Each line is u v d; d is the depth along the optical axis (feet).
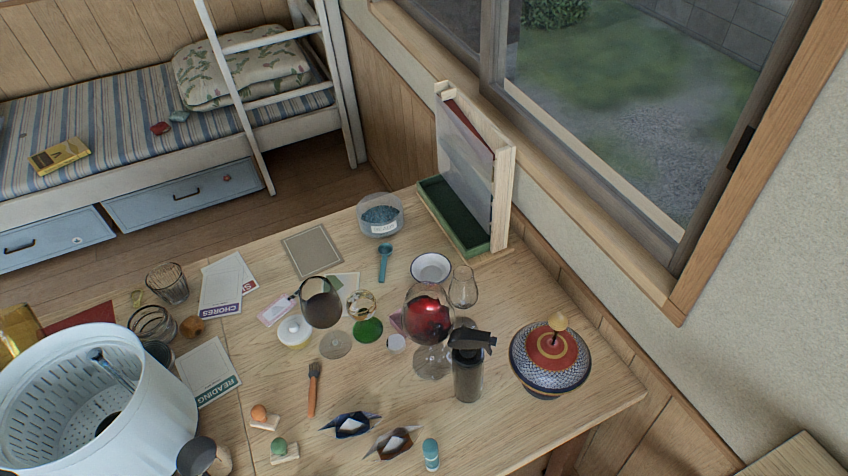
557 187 3.495
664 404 3.268
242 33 8.774
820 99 1.742
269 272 4.237
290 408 3.405
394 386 3.482
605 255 3.294
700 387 2.889
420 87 5.359
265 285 4.143
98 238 7.820
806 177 1.885
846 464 2.175
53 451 2.936
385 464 3.128
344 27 7.355
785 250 2.075
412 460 3.137
